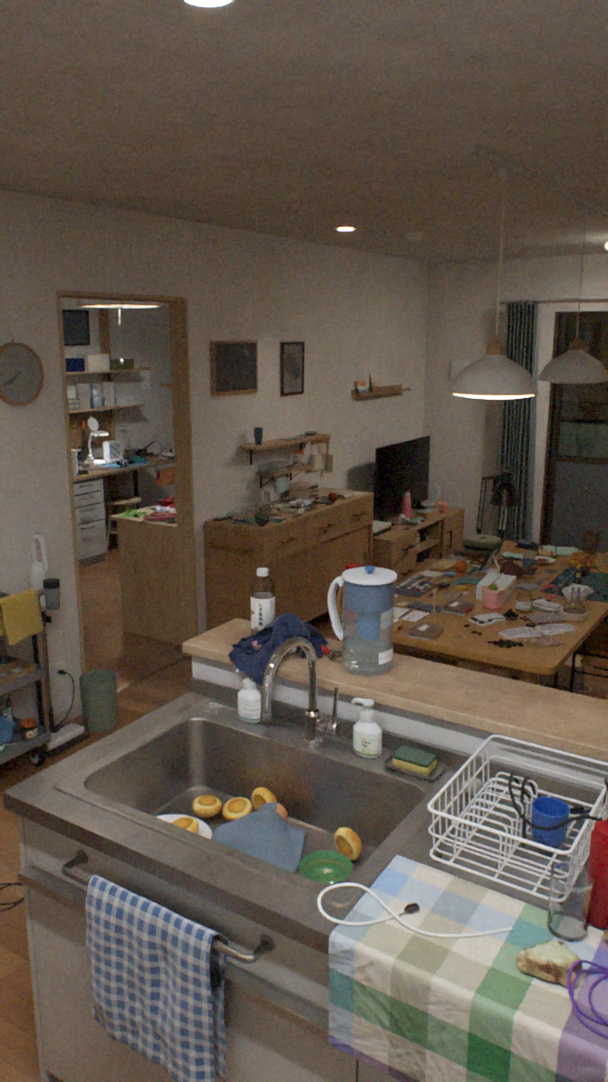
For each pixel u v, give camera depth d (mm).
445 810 1636
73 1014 1918
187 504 4664
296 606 4967
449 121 2304
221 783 2188
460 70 1860
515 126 2359
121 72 1876
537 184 3173
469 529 7067
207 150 2670
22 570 3728
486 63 1811
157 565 5027
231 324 4750
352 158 2789
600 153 2709
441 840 1622
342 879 1753
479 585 3594
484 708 1909
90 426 7161
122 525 5120
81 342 7343
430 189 3383
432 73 1881
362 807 1957
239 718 2189
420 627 3192
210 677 2324
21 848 1897
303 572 4985
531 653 2995
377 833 1945
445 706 1919
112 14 1536
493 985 1293
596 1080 1174
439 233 4852
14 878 2893
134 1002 1656
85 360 7197
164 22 1575
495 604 3457
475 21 1569
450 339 6822
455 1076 1307
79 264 3775
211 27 1601
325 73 1882
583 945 1378
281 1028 1553
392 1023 1356
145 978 1617
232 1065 1650
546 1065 1213
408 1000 1328
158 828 1698
